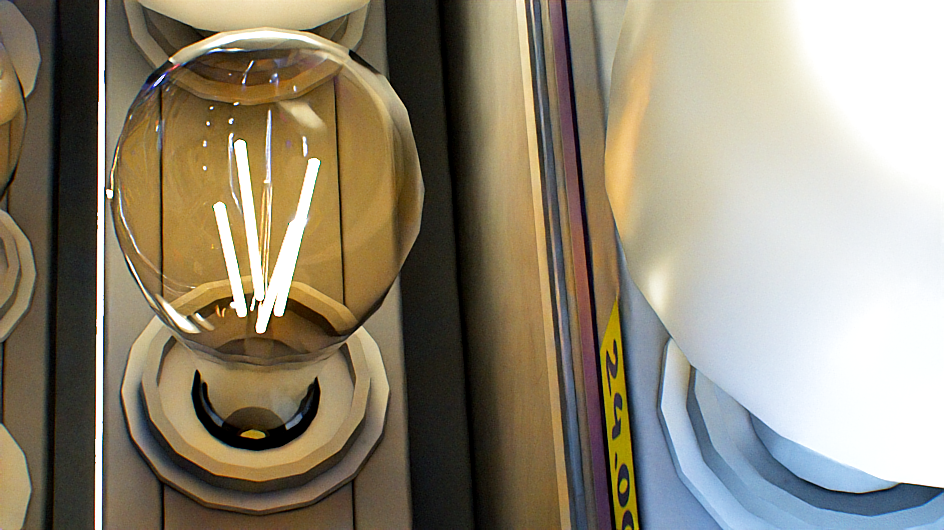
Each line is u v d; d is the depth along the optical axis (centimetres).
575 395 50.8
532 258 56.7
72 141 91.2
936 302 32.6
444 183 71.5
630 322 45.5
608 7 48.8
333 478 61.7
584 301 49.1
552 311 52.0
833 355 34.4
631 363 45.1
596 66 48.3
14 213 84.4
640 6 35.1
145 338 63.1
